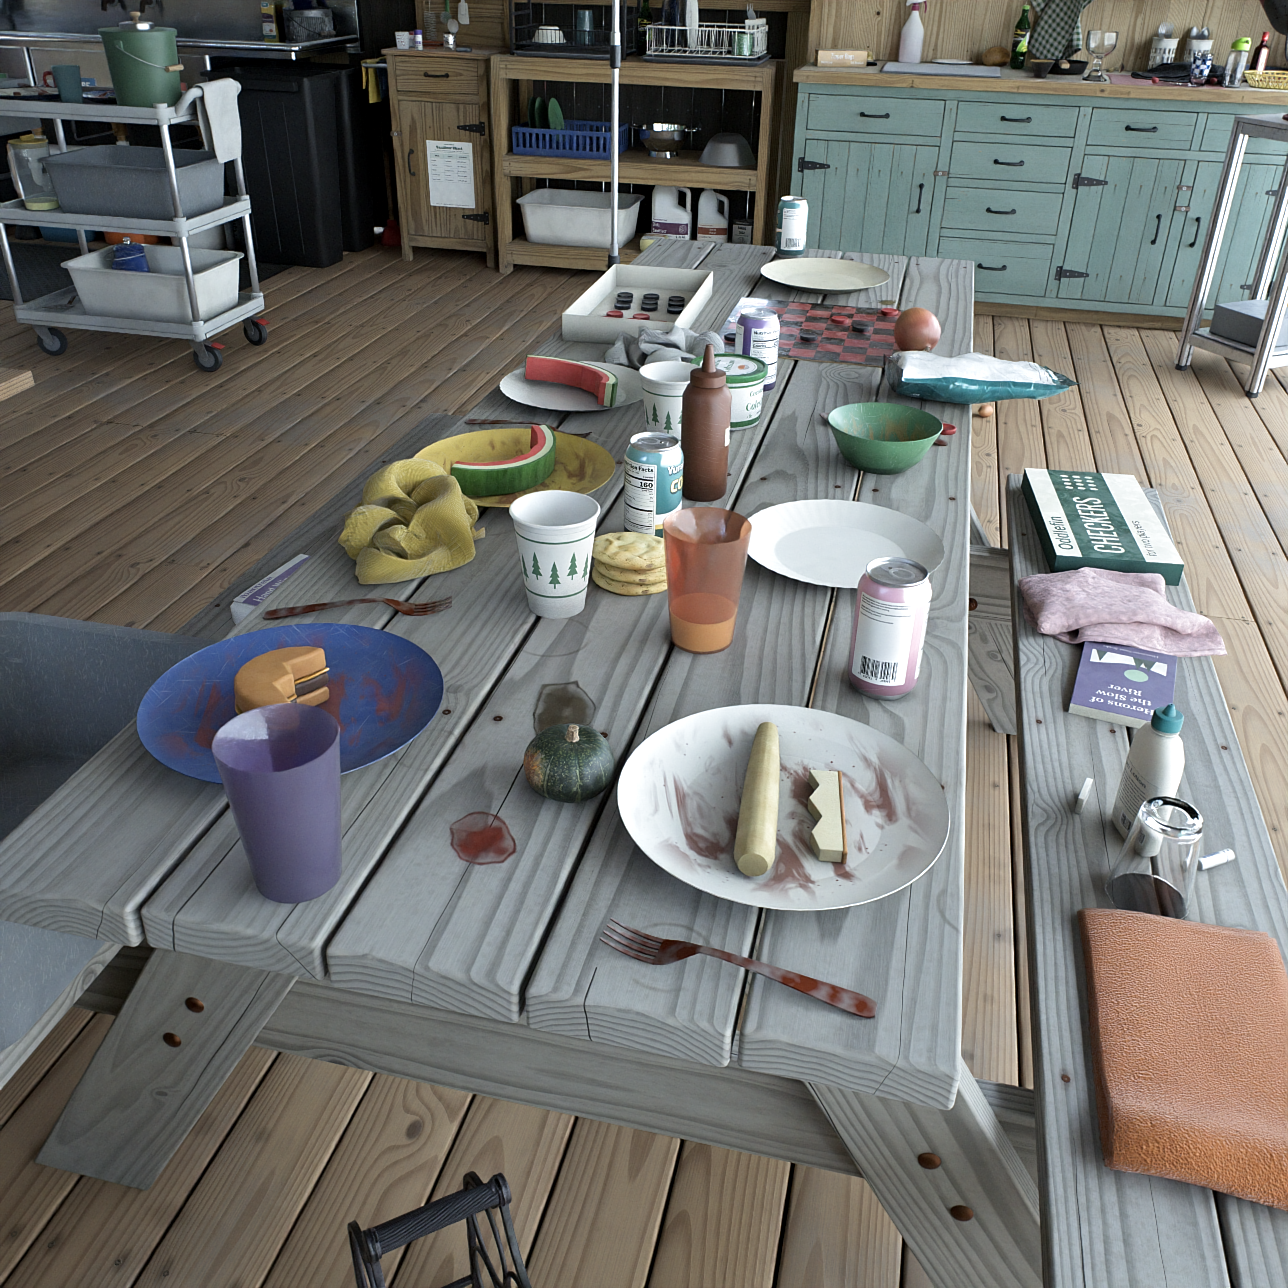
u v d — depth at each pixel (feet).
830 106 15.667
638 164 16.923
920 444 5.028
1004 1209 3.767
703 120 18.441
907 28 16.455
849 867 2.971
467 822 3.112
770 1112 3.985
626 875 2.950
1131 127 14.992
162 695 3.483
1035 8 16.099
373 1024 4.239
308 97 16.907
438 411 12.902
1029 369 5.924
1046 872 4.522
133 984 4.449
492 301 16.774
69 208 13.304
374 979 2.725
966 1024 5.746
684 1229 4.806
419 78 17.321
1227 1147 3.337
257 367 14.060
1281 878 4.524
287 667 3.384
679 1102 4.066
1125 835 4.665
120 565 9.663
